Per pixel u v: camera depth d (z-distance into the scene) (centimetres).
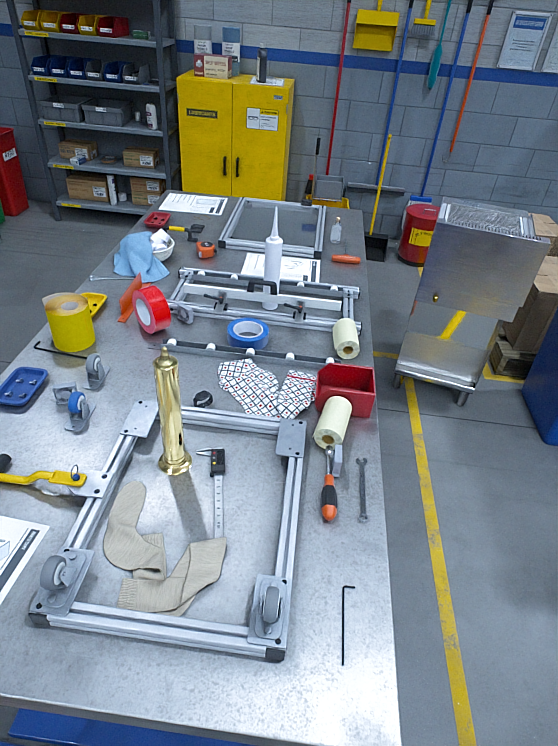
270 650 72.5
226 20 333.2
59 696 68.6
